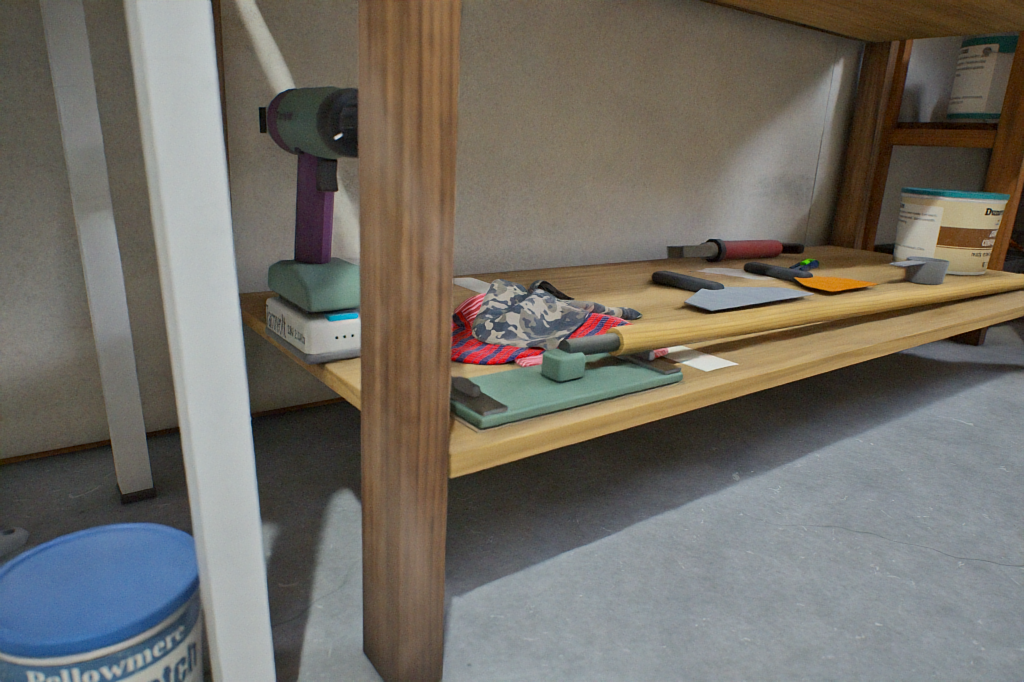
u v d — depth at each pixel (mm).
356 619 591
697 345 778
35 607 402
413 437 453
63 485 781
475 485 832
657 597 641
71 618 395
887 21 1379
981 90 1581
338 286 643
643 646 577
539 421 540
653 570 682
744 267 1280
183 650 434
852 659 575
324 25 905
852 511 819
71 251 798
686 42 1309
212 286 355
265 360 969
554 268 1218
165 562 450
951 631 616
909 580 689
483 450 493
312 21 895
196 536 408
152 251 849
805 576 686
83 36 628
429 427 459
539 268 1229
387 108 409
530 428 525
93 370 842
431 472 469
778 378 712
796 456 962
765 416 1104
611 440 982
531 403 543
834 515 807
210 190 343
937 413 1159
